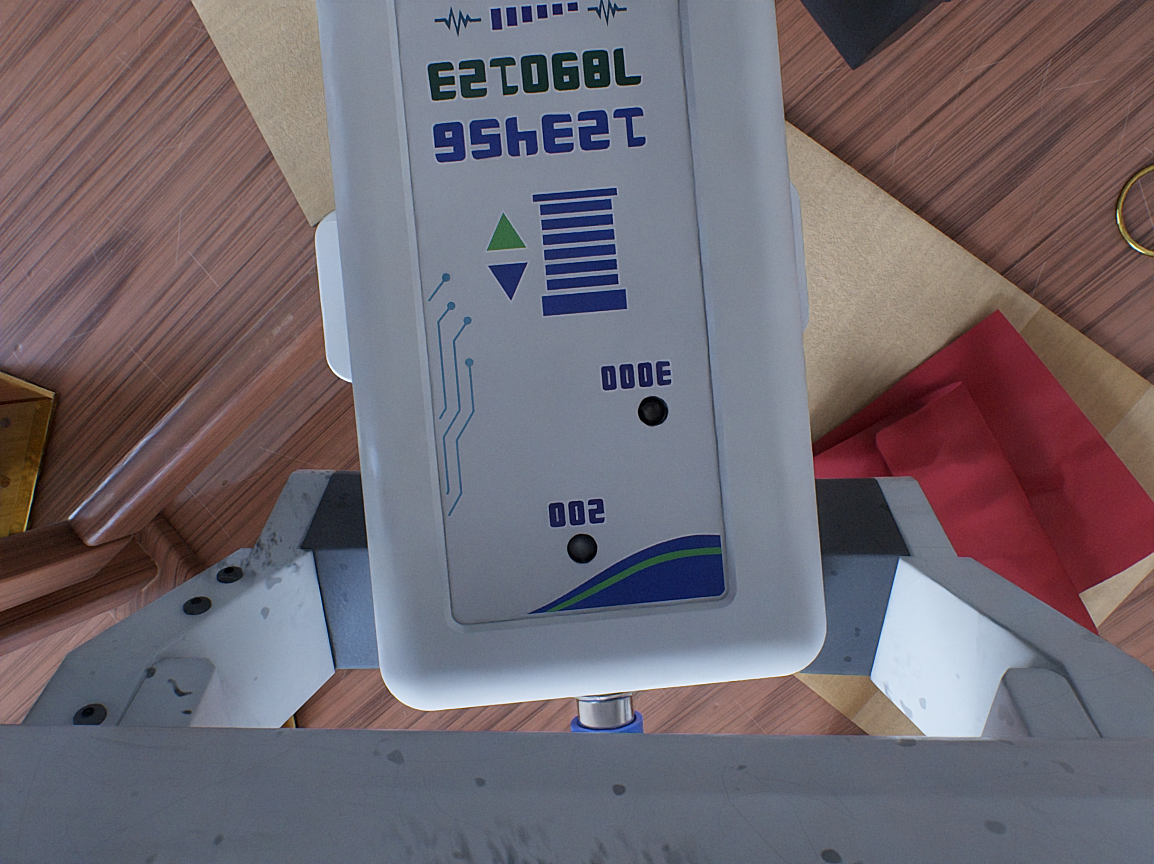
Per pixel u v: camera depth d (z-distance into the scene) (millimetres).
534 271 87
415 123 86
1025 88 330
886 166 342
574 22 87
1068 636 85
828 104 344
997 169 335
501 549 88
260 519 413
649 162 87
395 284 86
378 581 89
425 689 88
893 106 340
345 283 89
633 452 88
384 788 61
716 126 87
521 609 88
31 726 67
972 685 91
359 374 88
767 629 88
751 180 87
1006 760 64
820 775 62
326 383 399
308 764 63
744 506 88
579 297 87
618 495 88
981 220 338
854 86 342
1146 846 58
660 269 88
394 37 86
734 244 87
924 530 100
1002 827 59
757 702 375
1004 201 335
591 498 88
